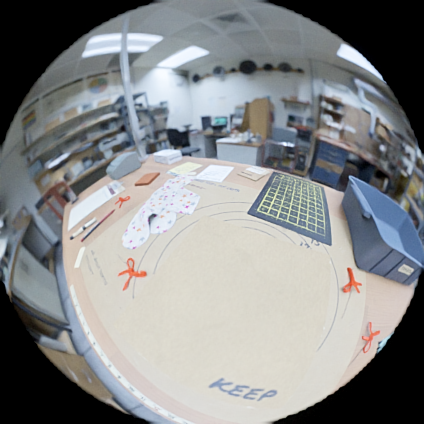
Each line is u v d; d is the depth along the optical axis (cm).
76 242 26.1
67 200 125.1
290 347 8.6
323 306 11.5
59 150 94.8
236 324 13.0
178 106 263.7
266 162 159.7
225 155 167.0
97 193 49.5
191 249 23.3
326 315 10.2
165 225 29.0
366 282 10.4
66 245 25.0
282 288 15.9
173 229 28.2
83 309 12.4
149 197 39.8
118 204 39.1
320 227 23.5
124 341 10.2
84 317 11.2
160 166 63.3
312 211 27.8
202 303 15.8
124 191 46.3
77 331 41.3
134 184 47.7
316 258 18.2
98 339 8.9
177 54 118.4
